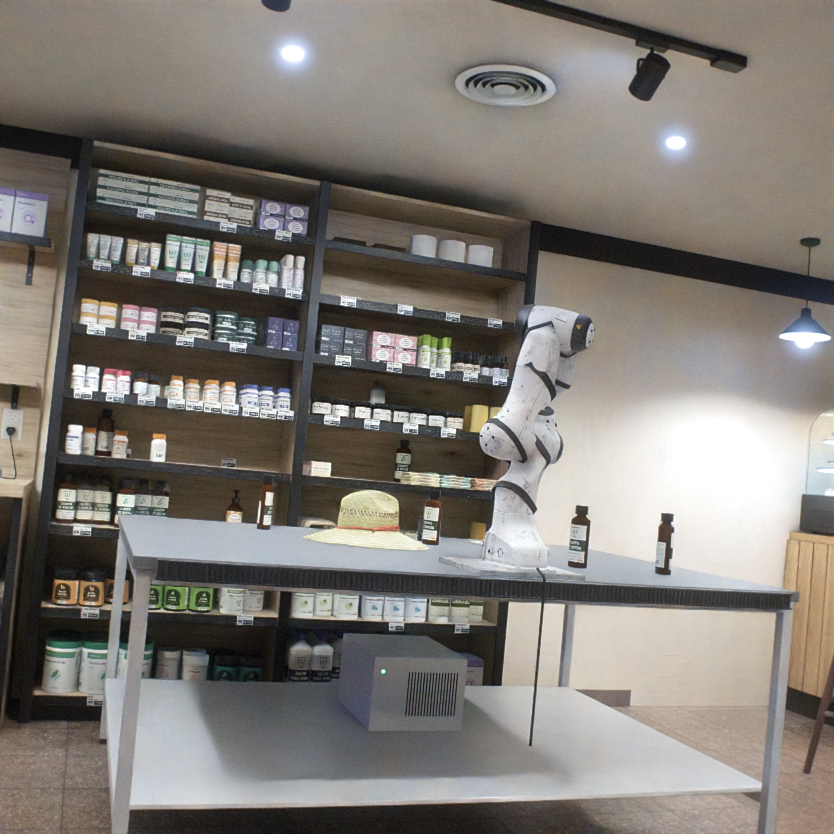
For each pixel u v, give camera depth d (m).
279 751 2.596
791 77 2.681
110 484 3.795
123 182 3.560
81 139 3.796
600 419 4.547
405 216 4.130
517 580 2.330
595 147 3.405
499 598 2.357
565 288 4.503
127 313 3.554
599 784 2.553
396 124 3.362
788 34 2.434
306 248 3.897
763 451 4.853
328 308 4.002
